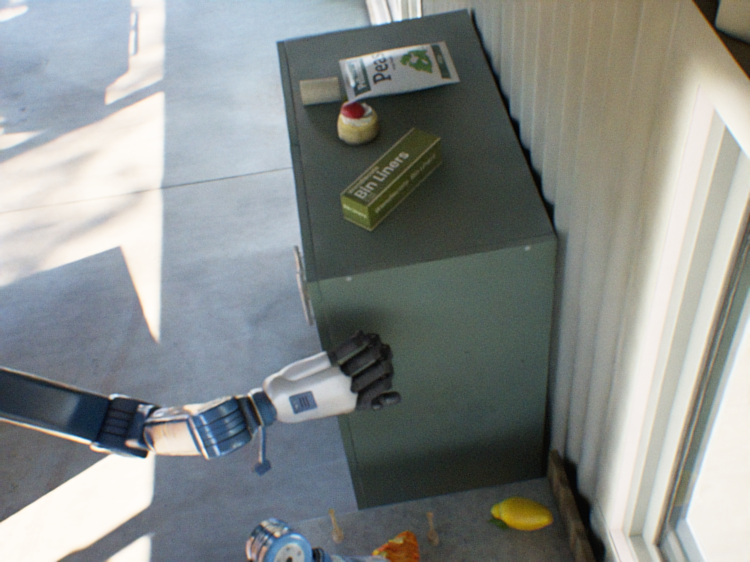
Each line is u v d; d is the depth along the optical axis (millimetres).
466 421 1836
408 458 1907
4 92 4447
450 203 1560
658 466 1311
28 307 3473
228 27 4689
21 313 3456
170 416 1551
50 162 4058
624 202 1138
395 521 1784
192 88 4355
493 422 1854
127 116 4245
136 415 1707
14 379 1662
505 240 1488
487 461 1963
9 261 3652
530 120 1601
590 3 1175
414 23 1948
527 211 1530
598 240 1292
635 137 1061
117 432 1734
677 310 1054
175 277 3512
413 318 1571
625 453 1329
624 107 1108
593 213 1267
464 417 1824
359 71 1785
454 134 1686
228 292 3434
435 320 1585
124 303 3443
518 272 1524
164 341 3297
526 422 1872
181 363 3221
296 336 3256
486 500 1797
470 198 1564
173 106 4270
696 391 1116
